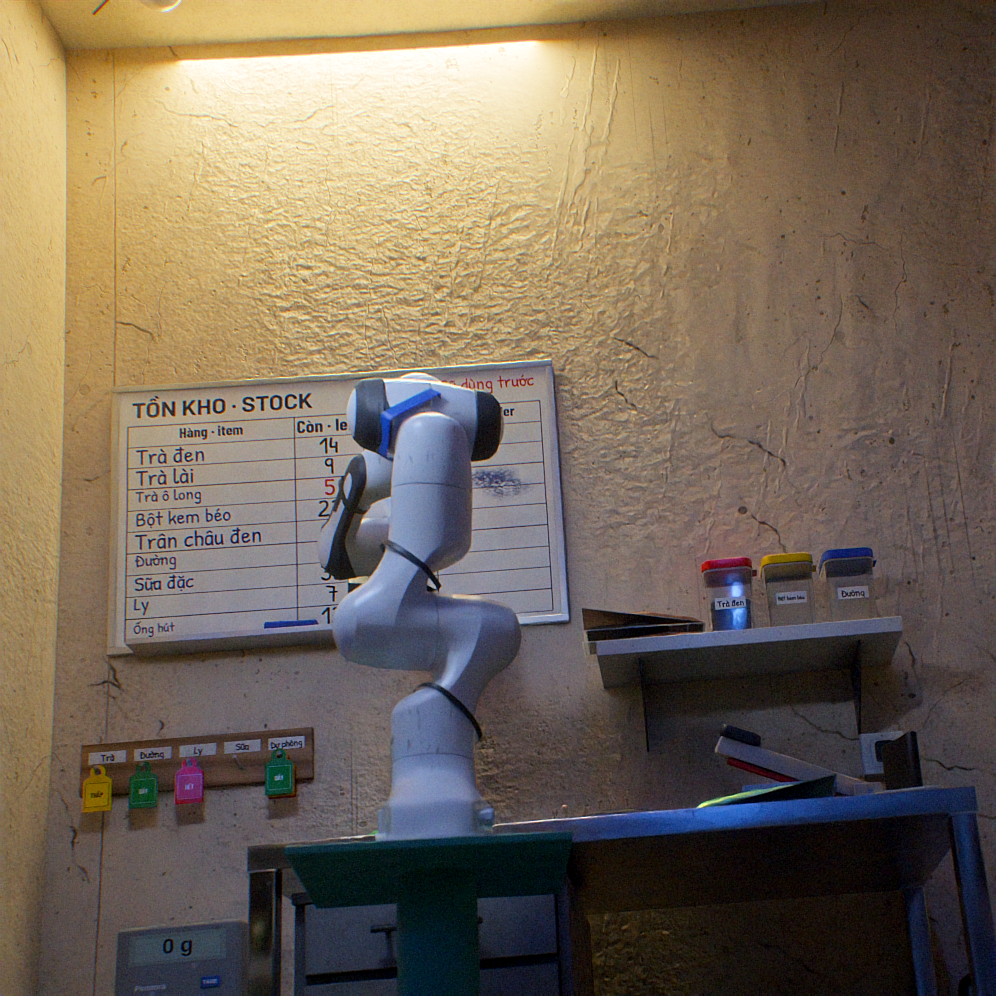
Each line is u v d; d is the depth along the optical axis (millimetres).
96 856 2914
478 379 3191
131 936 2755
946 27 3432
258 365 3225
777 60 3421
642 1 3420
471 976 1887
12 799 2793
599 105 3398
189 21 3400
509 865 1924
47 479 3078
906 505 3094
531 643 3024
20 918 2790
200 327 3254
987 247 3268
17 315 3025
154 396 3194
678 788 2926
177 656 3032
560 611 3030
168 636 2961
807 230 3293
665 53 3433
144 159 3377
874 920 2840
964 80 3391
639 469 3134
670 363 3206
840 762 2934
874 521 3086
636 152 3361
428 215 3325
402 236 3311
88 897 2891
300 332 3246
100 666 3029
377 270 3287
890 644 2869
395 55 3446
